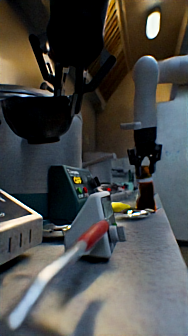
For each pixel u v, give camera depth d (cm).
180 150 327.5
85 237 15.8
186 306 18.1
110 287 20.3
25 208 30.1
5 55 100.8
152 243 35.1
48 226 36.2
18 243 24.7
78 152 57.1
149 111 61.1
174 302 18.4
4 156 44.1
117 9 163.6
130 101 243.0
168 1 171.1
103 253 26.2
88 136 224.2
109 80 221.1
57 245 33.3
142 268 24.8
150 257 28.5
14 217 25.8
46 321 15.8
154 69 56.7
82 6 24.5
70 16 26.6
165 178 331.3
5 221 23.9
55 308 17.1
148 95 59.7
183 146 326.6
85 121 214.8
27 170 44.9
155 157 68.6
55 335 7.1
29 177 45.0
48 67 31.5
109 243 26.9
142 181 68.6
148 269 24.6
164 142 335.8
